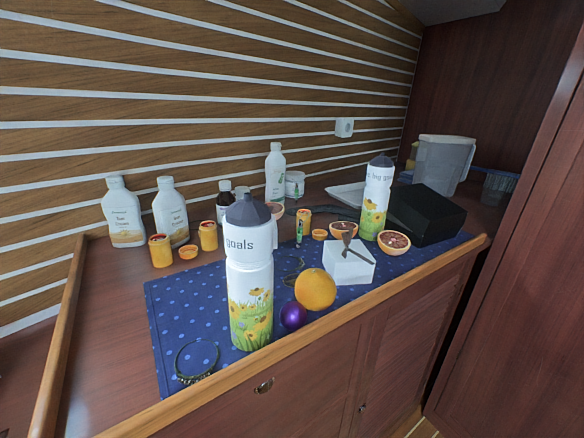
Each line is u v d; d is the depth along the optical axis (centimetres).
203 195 78.4
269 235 29.8
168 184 53.0
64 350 32.4
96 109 53.7
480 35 114.5
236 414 35.2
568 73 51.6
